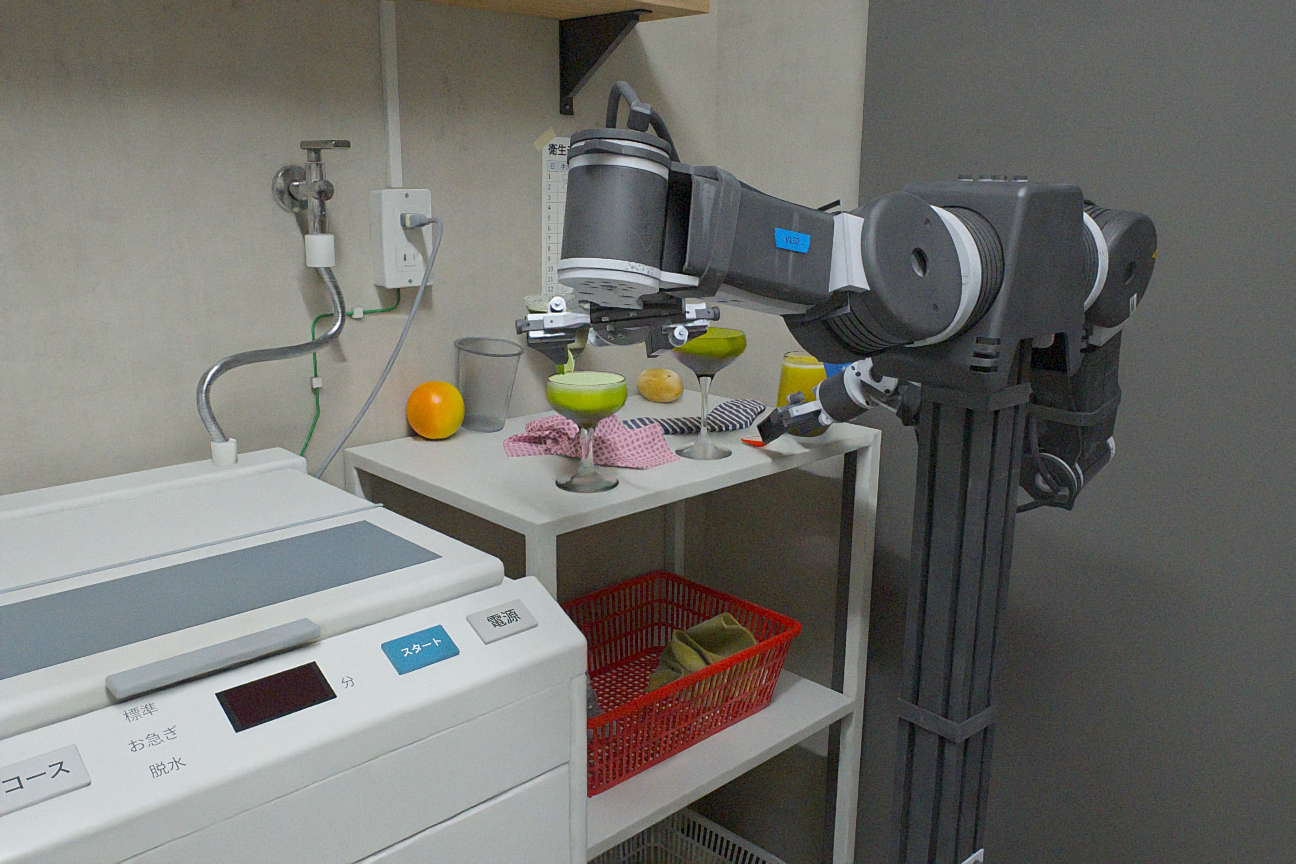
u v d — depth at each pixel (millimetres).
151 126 1116
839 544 1595
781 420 1220
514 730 821
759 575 1785
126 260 1122
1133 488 1260
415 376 1396
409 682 765
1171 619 1252
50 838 593
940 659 895
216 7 1139
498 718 807
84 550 899
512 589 875
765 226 634
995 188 778
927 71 1367
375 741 732
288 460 1170
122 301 1127
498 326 1474
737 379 1751
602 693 1546
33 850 586
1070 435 1000
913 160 1402
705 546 1868
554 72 1463
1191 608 1233
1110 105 1209
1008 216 767
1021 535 1376
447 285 1405
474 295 1438
